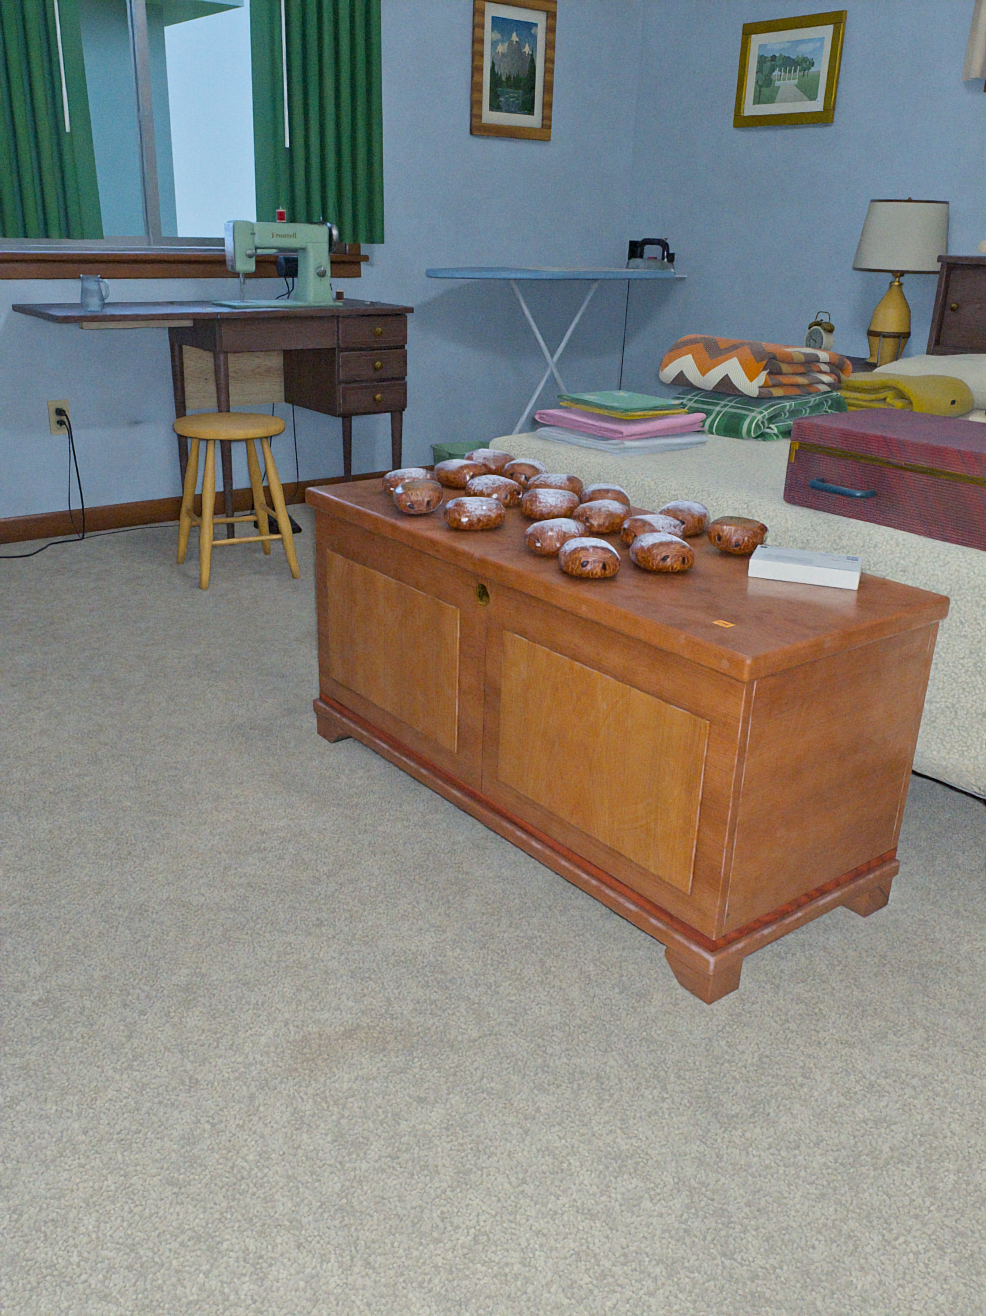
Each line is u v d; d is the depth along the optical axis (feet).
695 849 5.239
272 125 12.410
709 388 8.740
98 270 12.086
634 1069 4.953
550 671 5.807
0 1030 5.078
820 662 5.102
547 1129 4.616
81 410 12.471
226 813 6.963
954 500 5.906
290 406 14.024
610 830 5.687
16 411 12.055
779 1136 4.613
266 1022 5.171
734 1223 4.210
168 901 6.054
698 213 15.409
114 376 12.579
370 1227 4.143
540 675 5.879
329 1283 3.920
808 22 13.418
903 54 12.708
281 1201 4.236
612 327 16.894
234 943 5.726
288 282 13.503
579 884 5.939
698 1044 5.122
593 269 14.871
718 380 8.617
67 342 12.159
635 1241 4.122
